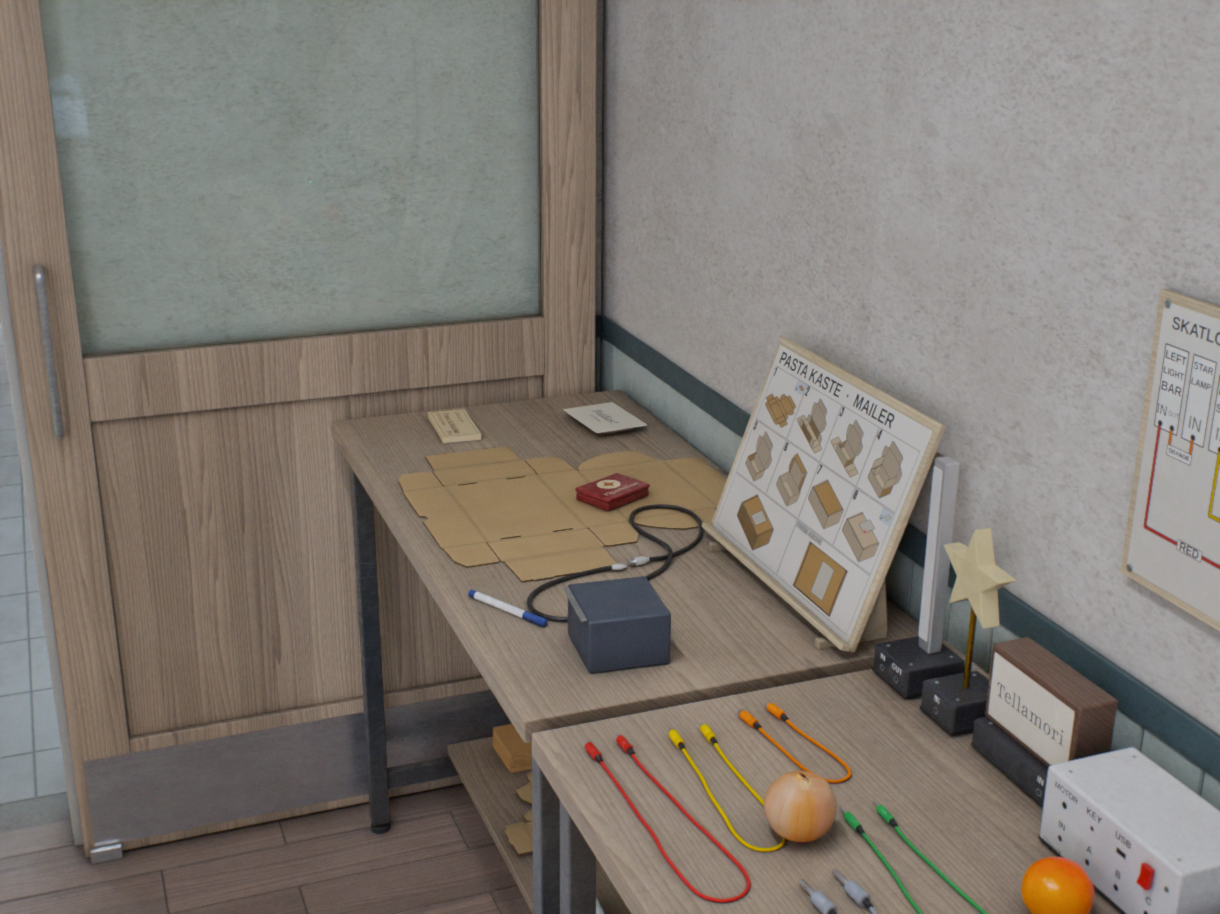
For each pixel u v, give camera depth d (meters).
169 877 2.978
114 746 2.963
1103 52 1.585
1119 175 1.585
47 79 2.516
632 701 1.851
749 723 1.791
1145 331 1.576
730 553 2.274
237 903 2.902
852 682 1.899
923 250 1.954
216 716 3.034
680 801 1.643
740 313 2.494
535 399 2.976
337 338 2.849
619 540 2.310
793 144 2.251
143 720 2.980
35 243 2.596
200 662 2.982
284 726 3.083
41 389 2.682
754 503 2.223
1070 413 1.710
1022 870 1.530
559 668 1.928
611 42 2.886
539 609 2.089
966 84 1.821
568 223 2.940
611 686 1.884
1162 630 1.608
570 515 2.404
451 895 2.930
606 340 3.102
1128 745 1.679
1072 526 1.732
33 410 2.689
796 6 2.191
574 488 2.515
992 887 1.503
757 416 2.267
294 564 2.985
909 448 1.921
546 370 3.029
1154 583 1.592
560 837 1.812
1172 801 1.484
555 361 3.029
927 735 1.778
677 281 2.726
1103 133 1.600
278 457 2.898
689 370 2.723
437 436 2.765
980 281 1.843
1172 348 1.523
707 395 2.642
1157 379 1.549
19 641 3.922
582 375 3.062
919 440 1.906
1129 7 1.540
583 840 1.787
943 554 1.832
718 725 1.796
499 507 2.433
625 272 2.964
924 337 1.977
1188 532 1.534
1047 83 1.678
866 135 2.052
